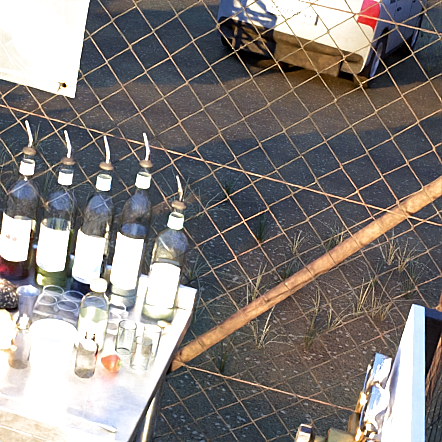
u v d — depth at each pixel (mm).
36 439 1735
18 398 1753
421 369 1198
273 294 2279
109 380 1869
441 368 2265
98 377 1871
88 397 1803
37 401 1757
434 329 1343
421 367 1202
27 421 1716
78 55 2118
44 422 1709
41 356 1786
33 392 1780
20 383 1797
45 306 2078
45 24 2102
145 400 1832
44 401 1762
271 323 3922
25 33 2117
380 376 1323
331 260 2219
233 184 5336
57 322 1844
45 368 1797
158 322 2081
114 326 2061
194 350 2368
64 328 1845
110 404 1797
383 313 4344
